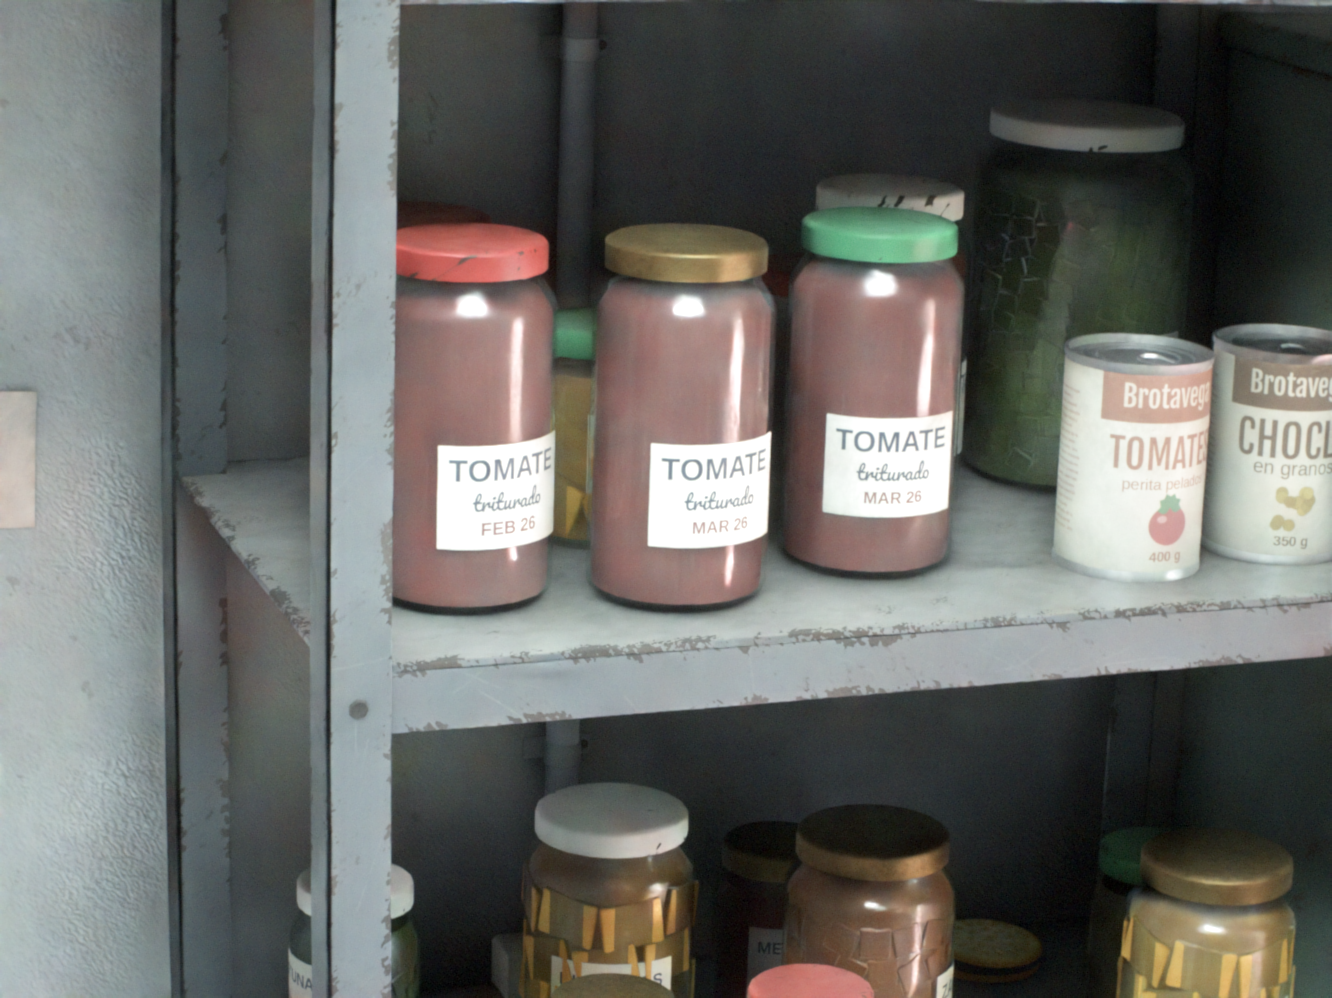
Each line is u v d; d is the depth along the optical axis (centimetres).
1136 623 158.5
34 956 184.9
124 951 186.6
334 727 145.8
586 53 178.0
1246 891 172.1
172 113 170.1
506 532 152.1
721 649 151.5
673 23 181.4
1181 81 189.1
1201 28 192.3
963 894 204.2
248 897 188.3
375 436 142.5
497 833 192.3
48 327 174.7
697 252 149.9
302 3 174.1
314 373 143.1
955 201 167.5
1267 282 190.8
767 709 195.8
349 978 149.7
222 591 178.8
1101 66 190.9
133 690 182.3
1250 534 166.5
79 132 172.1
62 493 177.6
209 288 173.6
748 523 154.4
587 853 176.3
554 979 178.6
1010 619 156.1
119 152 173.2
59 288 174.3
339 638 144.7
